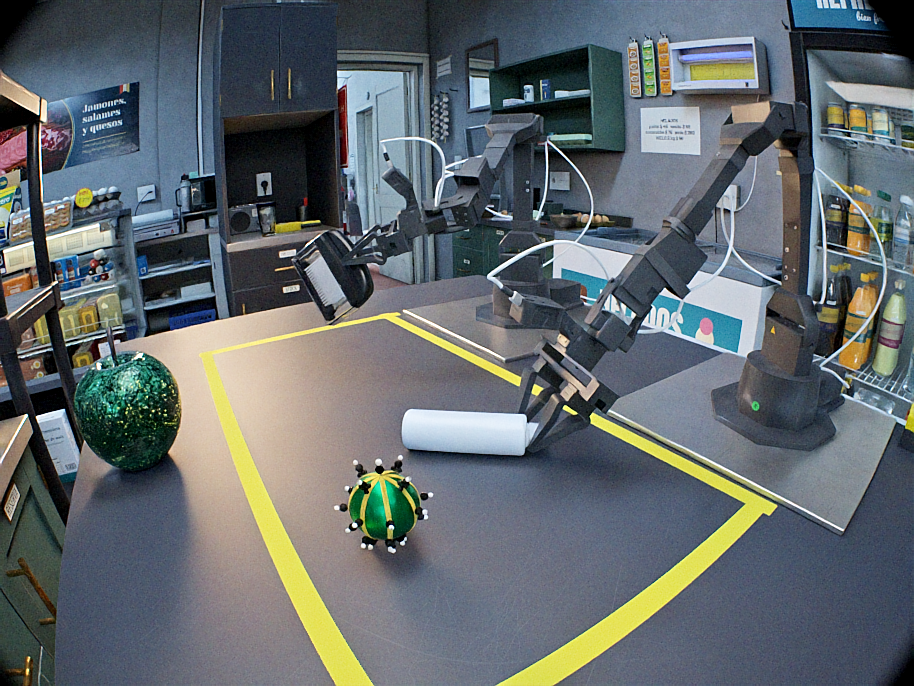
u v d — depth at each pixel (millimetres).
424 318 1104
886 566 311
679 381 747
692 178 2174
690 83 1868
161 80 2991
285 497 511
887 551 329
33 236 754
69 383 892
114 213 1767
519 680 295
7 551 408
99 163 2992
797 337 536
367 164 6228
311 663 308
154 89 3015
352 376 827
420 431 577
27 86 2343
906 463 458
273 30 1614
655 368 824
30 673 290
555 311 510
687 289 517
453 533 458
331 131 1961
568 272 2242
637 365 839
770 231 1859
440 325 1051
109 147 2989
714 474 516
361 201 6411
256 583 385
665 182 2334
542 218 2923
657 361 854
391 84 4515
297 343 998
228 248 1862
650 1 1970
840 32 841
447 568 412
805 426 561
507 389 764
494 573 404
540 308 505
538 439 549
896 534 346
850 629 263
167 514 466
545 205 2868
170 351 981
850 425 562
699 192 499
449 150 4163
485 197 803
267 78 1689
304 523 470
